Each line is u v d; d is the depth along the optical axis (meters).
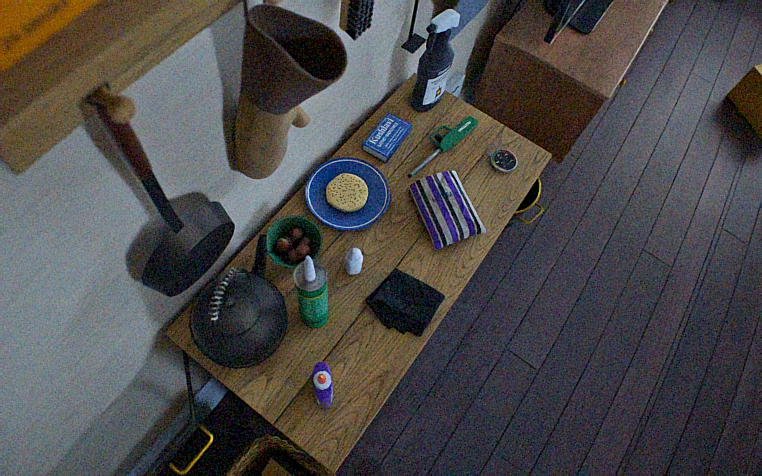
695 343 1.639
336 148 1.137
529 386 1.532
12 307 0.544
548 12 1.606
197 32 0.531
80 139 0.500
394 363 0.903
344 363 0.895
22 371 0.620
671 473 1.434
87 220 0.578
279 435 1.409
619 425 1.494
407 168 1.101
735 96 2.179
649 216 1.864
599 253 1.771
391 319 0.931
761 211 1.927
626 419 1.504
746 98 2.127
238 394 0.855
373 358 0.904
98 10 0.311
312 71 0.637
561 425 1.483
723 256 1.810
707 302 1.715
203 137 0.686
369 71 1.040
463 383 1.521
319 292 0.752
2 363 0.577
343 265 0.983
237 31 0.615
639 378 1.568
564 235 1.793
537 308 1.654
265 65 0.565
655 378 1.572
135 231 0.674
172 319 0.925
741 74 2.309
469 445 1.438
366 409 0.862
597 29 1.590
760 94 2.054
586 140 2.008
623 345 1.617
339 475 1.373
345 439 0.836
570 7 1.378
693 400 1.546
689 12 2.496
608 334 1.631
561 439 1.464
